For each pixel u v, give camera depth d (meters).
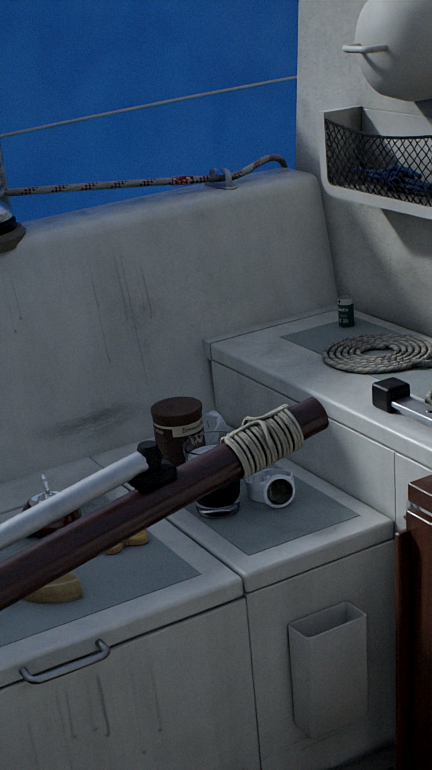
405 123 1.691
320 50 1.817
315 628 1.557
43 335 1.776
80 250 1.775
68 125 2.082
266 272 1.932
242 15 2.210
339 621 1.574
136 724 1.476
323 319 1.934
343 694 1.567
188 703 1.505
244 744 1.584
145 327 1.852
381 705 1.689
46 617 1.424
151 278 1.839
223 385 1.887
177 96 2.192
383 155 1.763
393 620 1.632
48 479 1.789
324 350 1.772
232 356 1.828
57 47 2.019
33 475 1.809
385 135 1.742
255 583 1.481
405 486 1.511
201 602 1.446
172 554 1.533
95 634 1.388
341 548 1.530
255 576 1.477
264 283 1.935
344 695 1.568
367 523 1.556
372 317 1.919
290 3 2.257
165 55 2.151
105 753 1.470
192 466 0.979
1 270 1.725
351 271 1.946
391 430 1.503
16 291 1.742
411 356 1.710
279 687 1.574
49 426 1.811
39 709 1.393
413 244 1.773
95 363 1.825
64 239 1.761
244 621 1.497
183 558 1.523
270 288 1.942
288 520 1.584
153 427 1.712
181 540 1.567
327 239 1.974
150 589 1.458
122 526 0.955
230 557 1.512
